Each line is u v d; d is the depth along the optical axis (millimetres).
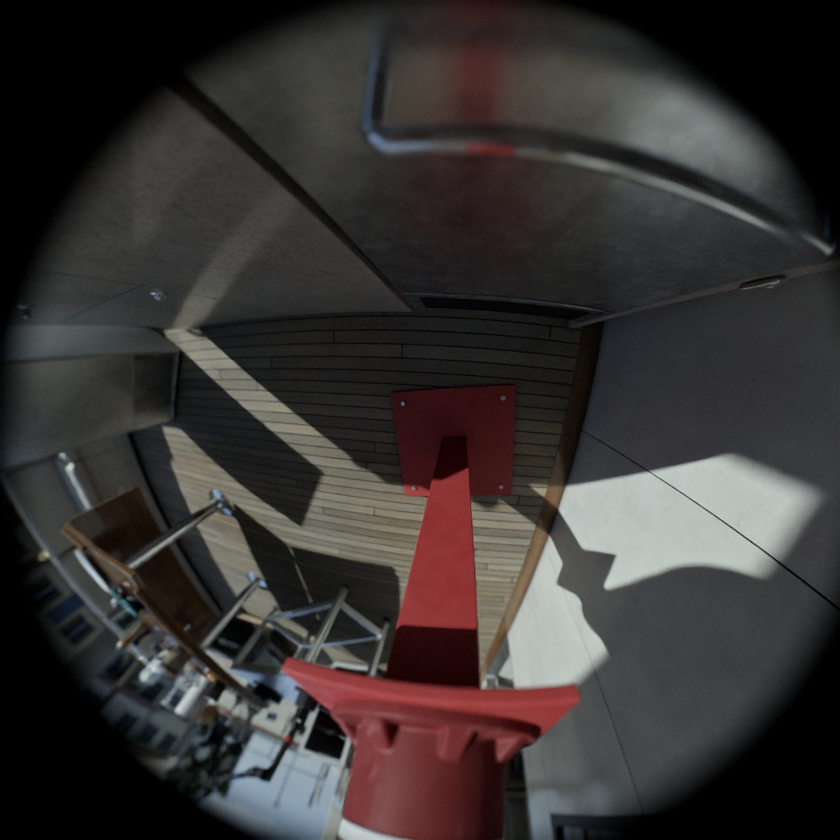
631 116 70
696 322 364
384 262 332
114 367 618
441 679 173
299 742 1584
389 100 76
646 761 243
